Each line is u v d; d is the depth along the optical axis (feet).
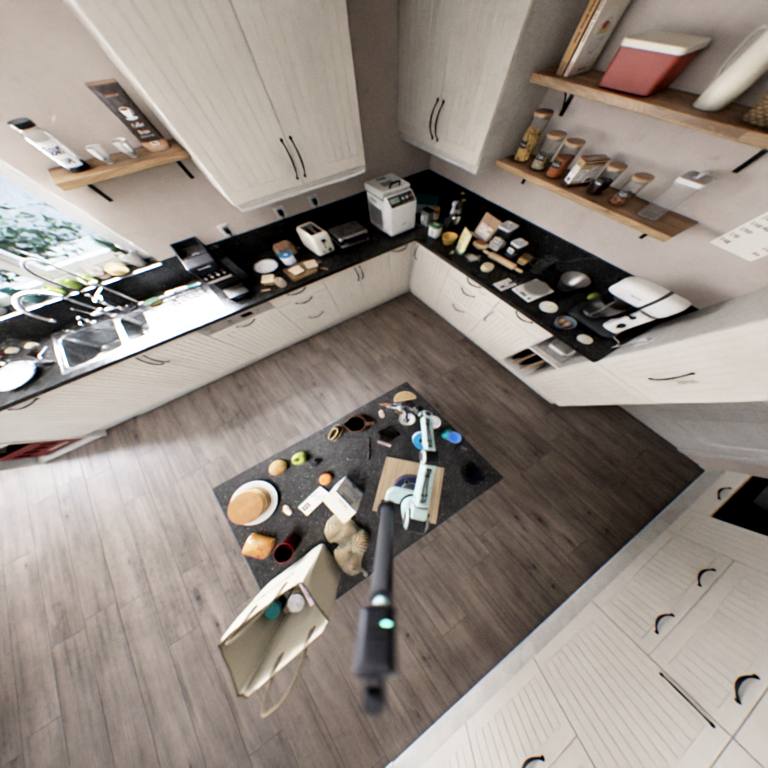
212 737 4.067
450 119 3.644
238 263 4.992
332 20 2.437
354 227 5.184
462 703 4.135
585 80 2.699
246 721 4.138
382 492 3.151
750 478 4.870
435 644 4.511
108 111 2.725
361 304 7.230
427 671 4.358
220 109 2.586
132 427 6.499
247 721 4.138
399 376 7.015
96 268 4.107
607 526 5.280
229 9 2.092
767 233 2.736
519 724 3.448
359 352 7.409
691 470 5.743
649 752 2.723
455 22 2.820
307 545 2.956
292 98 2.800
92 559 5.208
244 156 3.049
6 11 2.030
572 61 2.642
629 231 3.669
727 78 2.088
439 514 3.074
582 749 2.976
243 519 2.894
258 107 2.721
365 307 7.551
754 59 1.956
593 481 5.681
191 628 4.681
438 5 2.829
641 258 3.792
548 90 3.265
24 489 5.863
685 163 2.828
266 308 5.138
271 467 3.227
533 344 5.081
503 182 4.596
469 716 3.934
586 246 4.277
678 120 2.330
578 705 3.319
